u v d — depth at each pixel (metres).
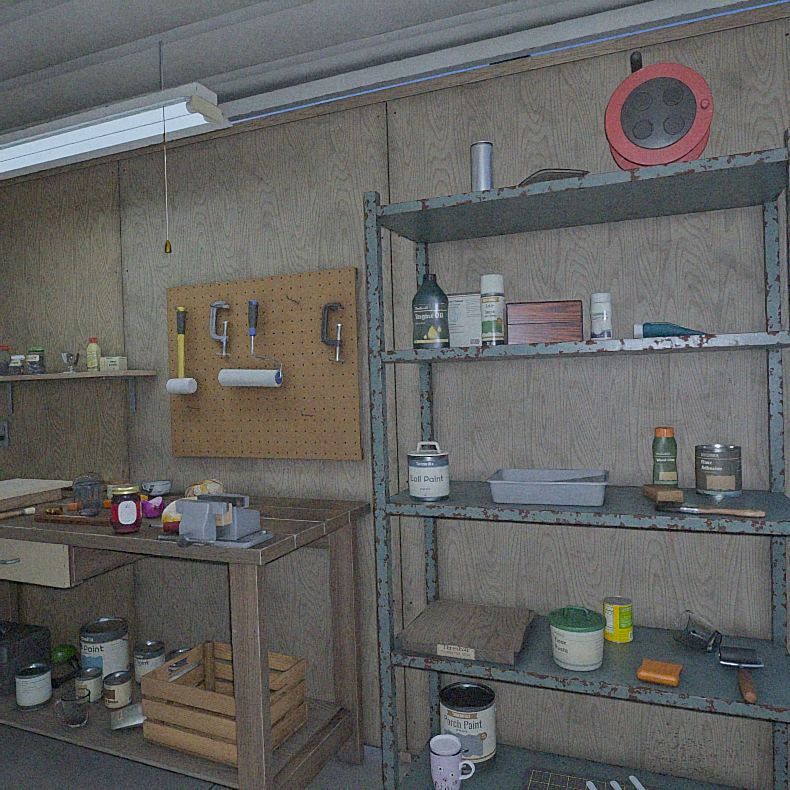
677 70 1.487
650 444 1.812
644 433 1.818
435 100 2.034
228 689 2.171
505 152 1.952
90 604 2.683
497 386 1.980
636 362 1.821
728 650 1.552
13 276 2.815
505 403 1.972
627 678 1.514
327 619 2.237
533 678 1.556
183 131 1.931
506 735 1.997
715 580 1.755
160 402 2.504
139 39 2.053
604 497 1.674
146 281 2.516
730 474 1.613
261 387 2.288
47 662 2.435
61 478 2.729
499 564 1.992
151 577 2.546
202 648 2.179
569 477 1.774
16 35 1.943
